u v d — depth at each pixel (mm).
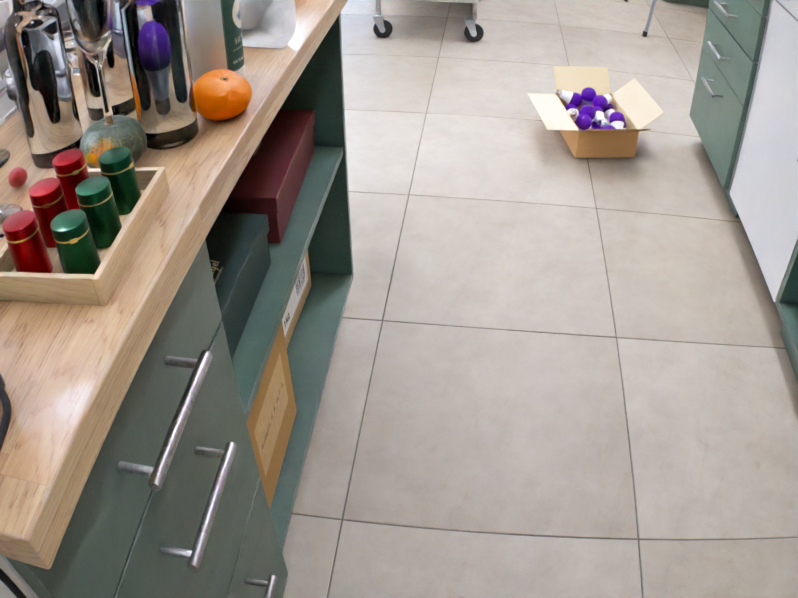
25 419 455
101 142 674
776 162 1805
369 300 1939
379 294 1958
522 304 1930
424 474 1513
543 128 2707
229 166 733
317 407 1508
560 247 2126
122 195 626
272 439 1299
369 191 2350
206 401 784
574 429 1605
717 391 1685
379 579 1319
